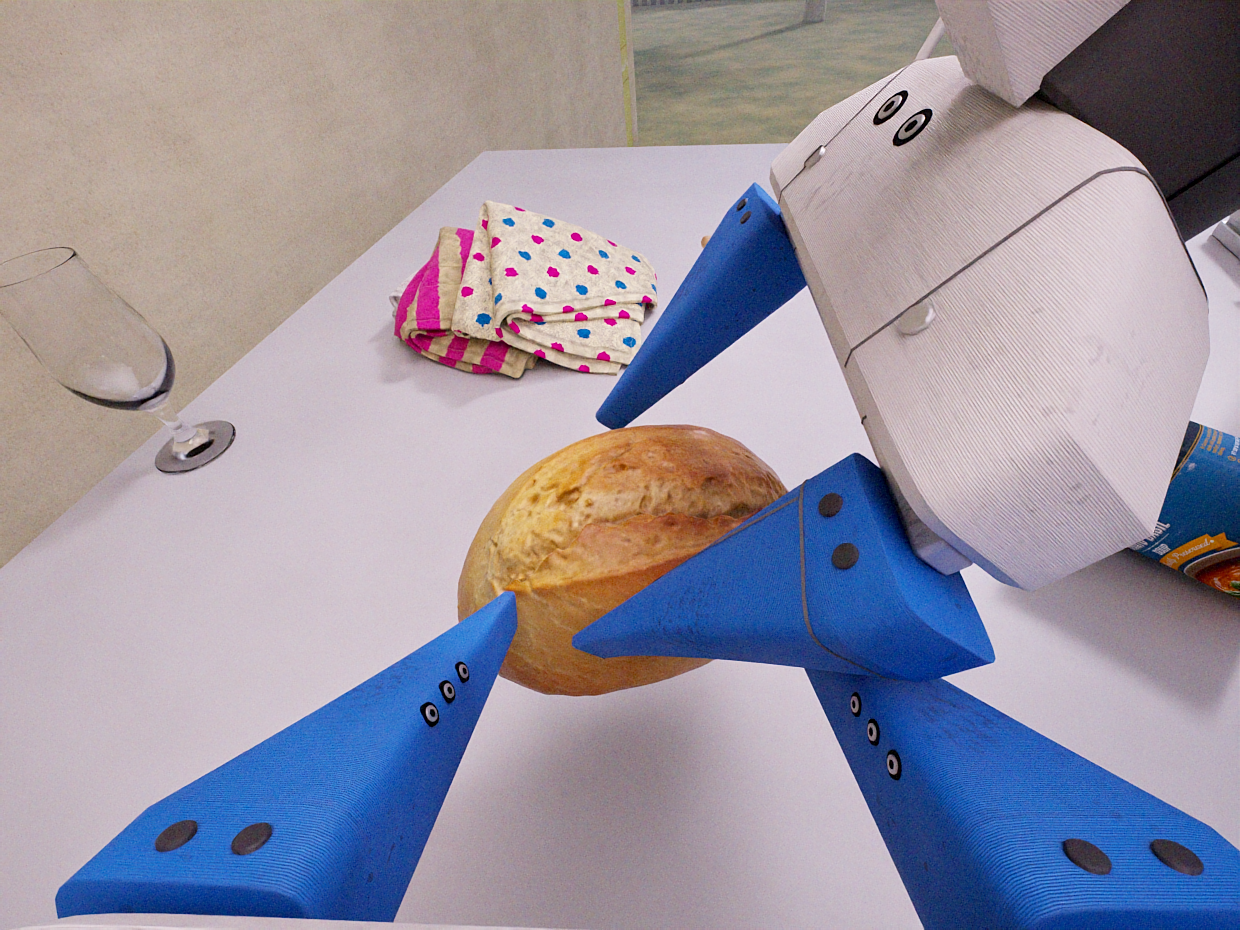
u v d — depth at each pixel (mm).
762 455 447
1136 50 75
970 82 101
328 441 512
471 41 1291
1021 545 77
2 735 341
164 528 453
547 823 281
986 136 91
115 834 296
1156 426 74
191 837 67
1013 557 79
